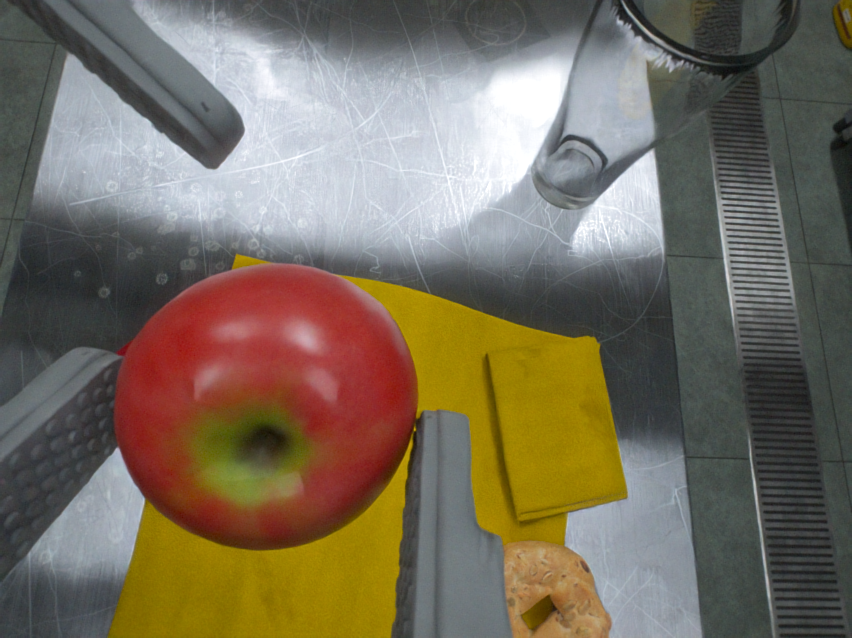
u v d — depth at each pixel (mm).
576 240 366
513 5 415
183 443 87
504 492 318
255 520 92
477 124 384
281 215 354
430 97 387
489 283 353
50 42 1343
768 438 1217
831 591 1140
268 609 292
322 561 301
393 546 306
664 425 337
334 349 90
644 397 341
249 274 99
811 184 1405
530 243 363
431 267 353
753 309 1298
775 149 1426
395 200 364
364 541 305
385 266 351
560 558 288
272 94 378
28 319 324
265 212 354
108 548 295
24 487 83
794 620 1117
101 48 84
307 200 359
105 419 103
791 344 1282
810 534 1165
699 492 1174
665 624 307
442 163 374
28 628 283
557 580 283
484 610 69
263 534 94
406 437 104
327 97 381
